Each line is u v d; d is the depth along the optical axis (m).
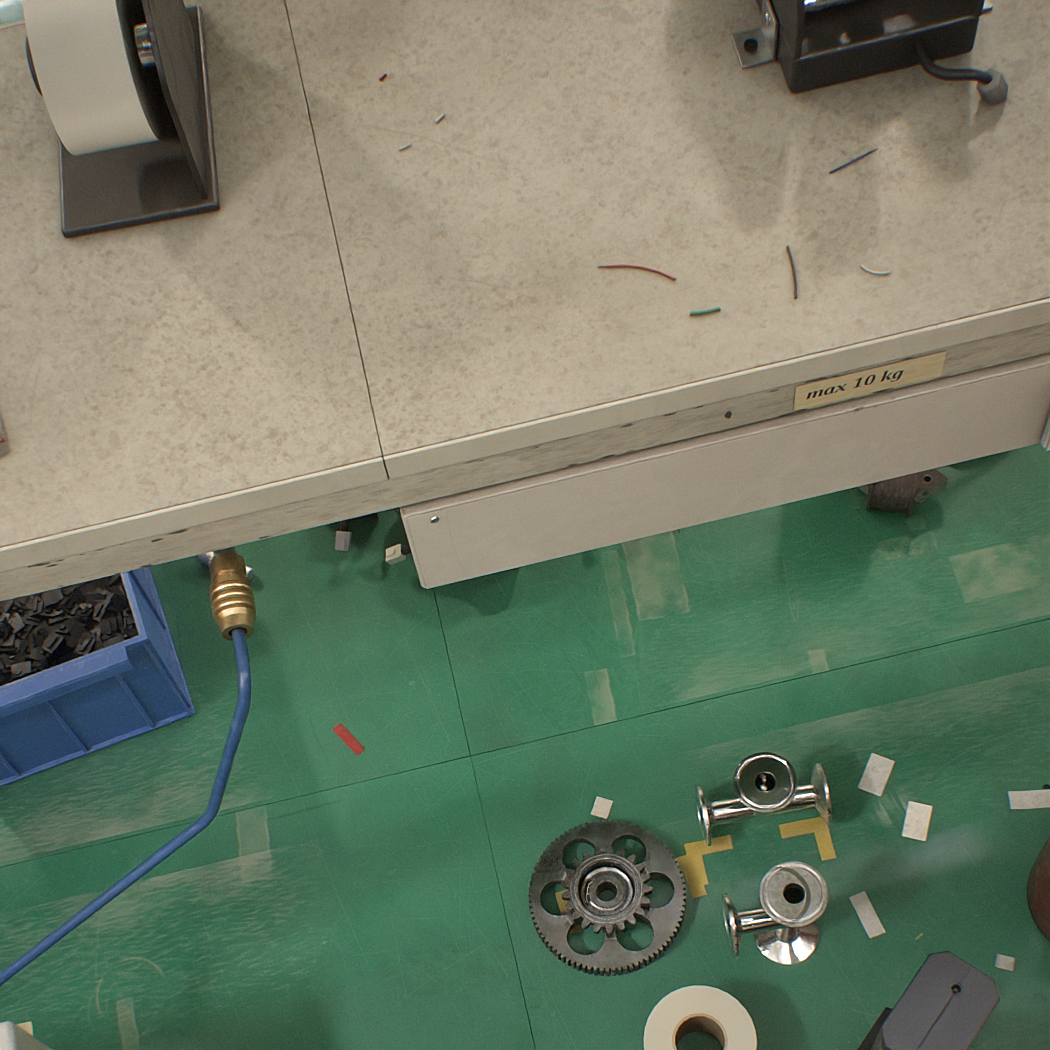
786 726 1.417
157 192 1.043
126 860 1.428
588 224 1.009
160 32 0.960
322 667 1.485
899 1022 1.006
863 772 1.393
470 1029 1.340
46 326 1.019
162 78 0.952
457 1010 1.347
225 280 1.020
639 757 1.419
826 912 1.349
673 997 1.284
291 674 1.485
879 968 1.326
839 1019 1.313
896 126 1.015
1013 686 1.411
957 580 1.457
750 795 1.317
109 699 1.410
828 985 1.325
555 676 1.459
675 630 1.465
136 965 1.390
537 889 1.364
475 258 1.007
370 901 1.392
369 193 1.036
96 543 0.970
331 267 1.015
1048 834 1.356
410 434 0.961
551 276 0.996
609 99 1.047
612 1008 1.335
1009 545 1.465
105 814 1.449
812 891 1.252
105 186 1.049
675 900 1.349
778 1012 1.320
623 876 1.358
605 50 1.063
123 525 0.959
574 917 1.338
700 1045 1.316
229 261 1.025
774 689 1.432
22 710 1.377
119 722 1.449
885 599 1.456
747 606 1.467
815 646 1.445
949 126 1.011
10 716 1.378
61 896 1.421
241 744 1.463
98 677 1.343
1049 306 0.958
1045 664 1.416
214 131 1.069
